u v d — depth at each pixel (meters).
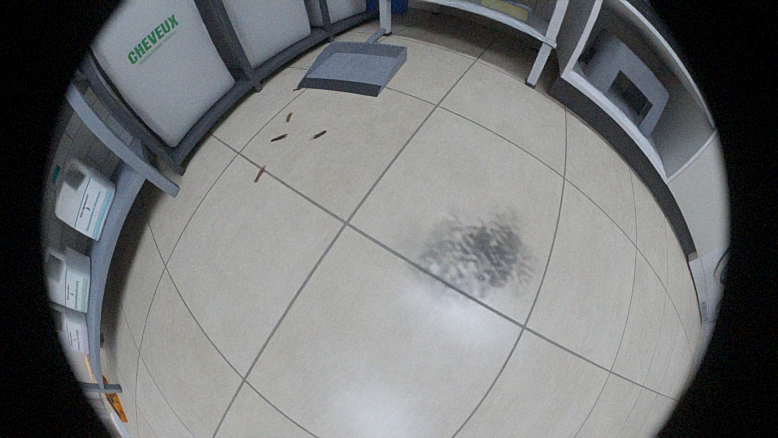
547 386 0.218
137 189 0.252
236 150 0.405
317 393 0.241
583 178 0.353
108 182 0.212
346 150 0.382
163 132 0.308
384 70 0.474
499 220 0.325
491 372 0.243
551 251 0.301
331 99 0.442
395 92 0.442
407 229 0.325
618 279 0.266
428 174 0.358
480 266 0.301
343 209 0.340
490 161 0.366
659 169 0.245
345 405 0.234
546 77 0.509
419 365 0.255
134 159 0.217
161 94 0.242
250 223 0.338
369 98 0.436
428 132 0.392
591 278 0.276
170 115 0.302
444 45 0.550
